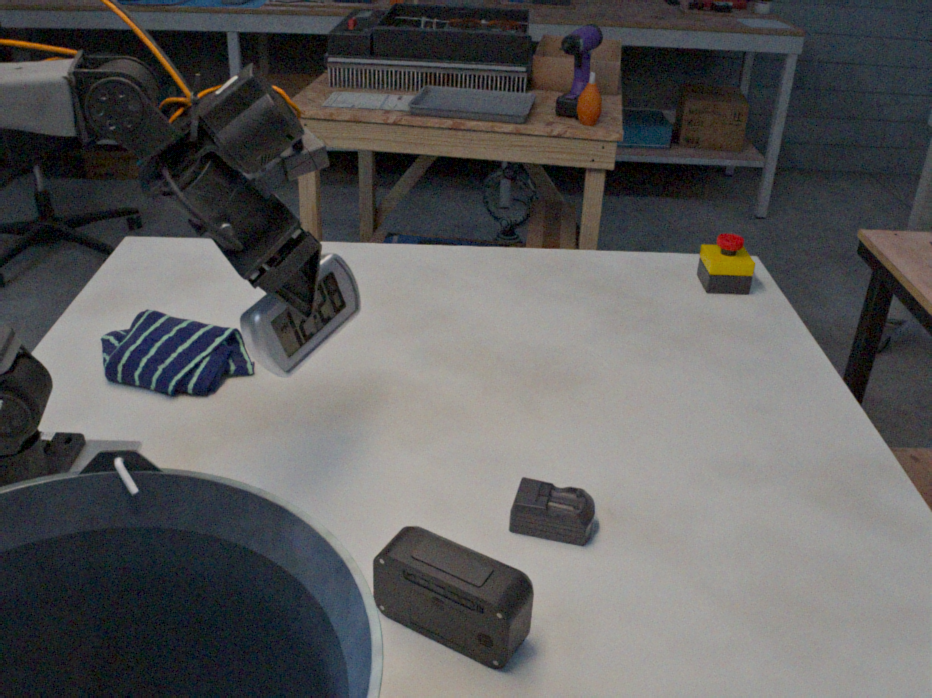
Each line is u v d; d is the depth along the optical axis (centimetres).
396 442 103.6
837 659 77.7
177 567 60.1
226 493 57.9
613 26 347.4
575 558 87.9
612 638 79.2
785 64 354.7
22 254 329.9
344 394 112.0
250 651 60.5
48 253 331.3
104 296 132.7
